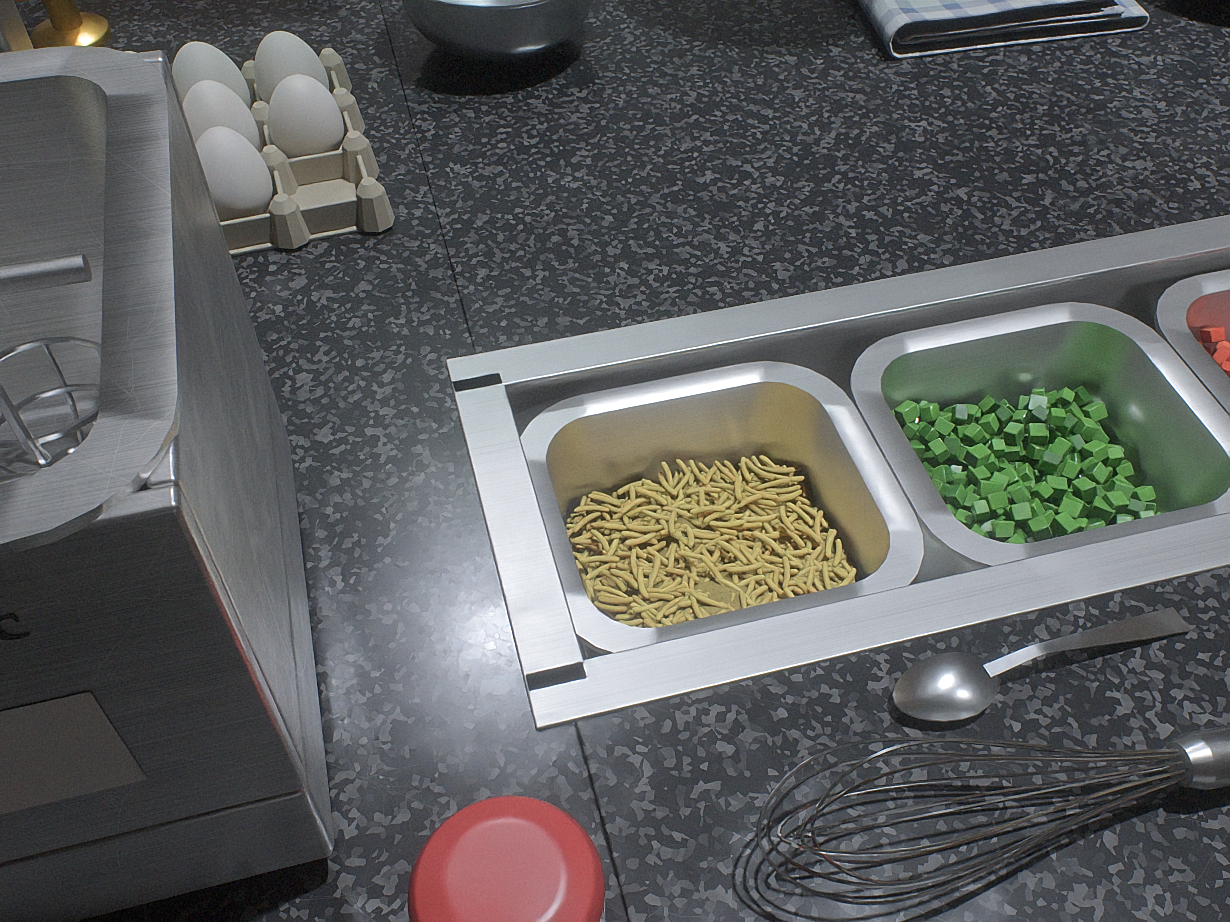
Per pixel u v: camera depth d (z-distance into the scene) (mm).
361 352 608
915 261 654
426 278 647
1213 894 423
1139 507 604
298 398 587
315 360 605
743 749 460
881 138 732
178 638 302
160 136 358
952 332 637
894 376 633
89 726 319
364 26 824
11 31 740
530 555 520
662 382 613
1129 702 473
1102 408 653
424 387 592
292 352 609
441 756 459
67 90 384
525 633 493
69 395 448
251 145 649
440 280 646
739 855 432
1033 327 639
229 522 329
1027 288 639
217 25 825
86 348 459
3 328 443
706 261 655
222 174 636
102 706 315
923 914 418
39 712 309
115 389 287
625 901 422
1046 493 600
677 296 636
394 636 495
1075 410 647
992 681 470
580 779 452
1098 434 646
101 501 264
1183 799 446
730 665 483
